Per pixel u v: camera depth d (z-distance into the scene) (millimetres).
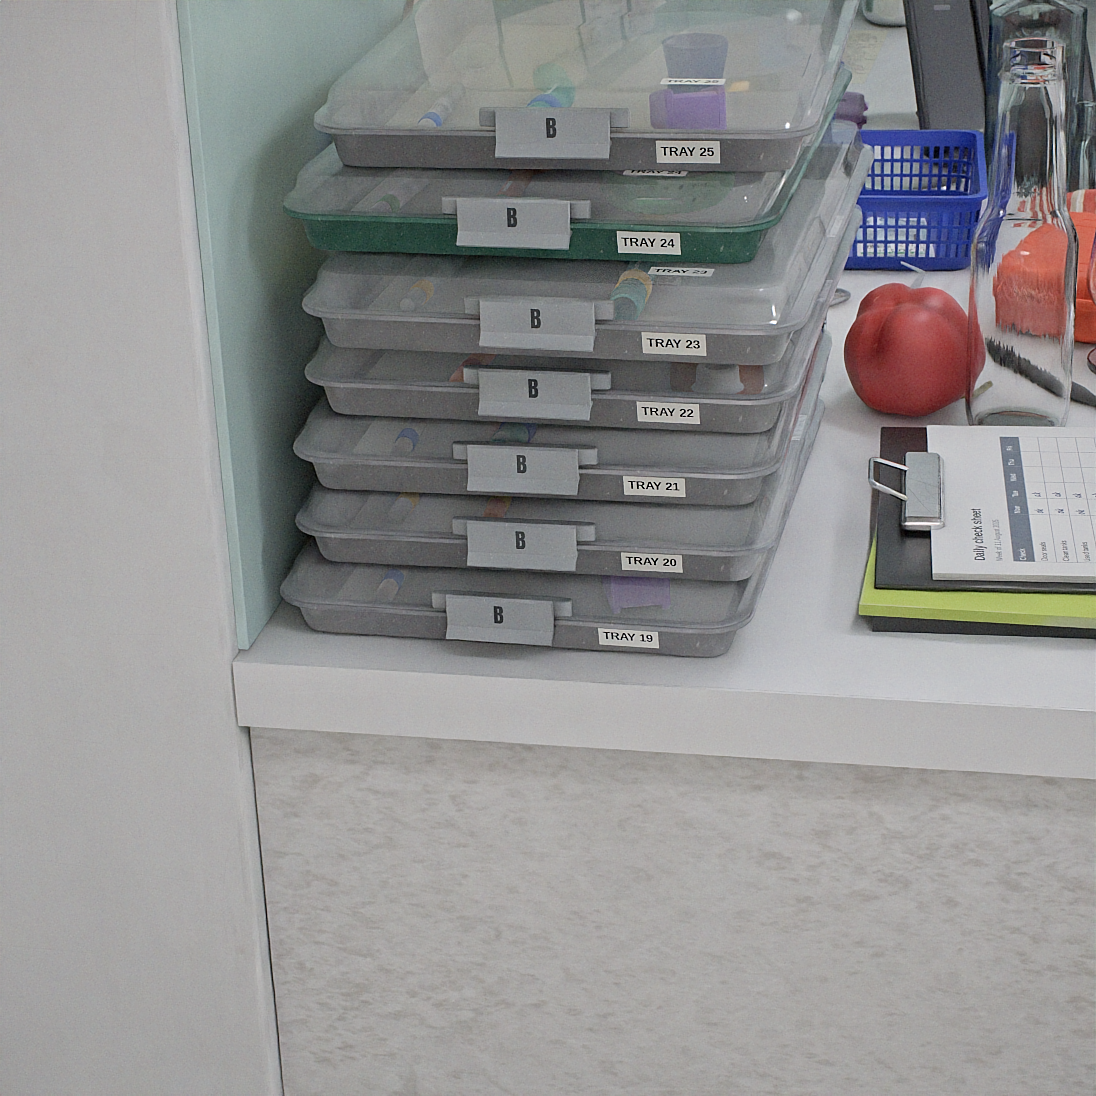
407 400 1193
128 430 1184
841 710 1171
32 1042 1349
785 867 1229
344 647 1236
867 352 1479
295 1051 1335
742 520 1255
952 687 1173
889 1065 1264
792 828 1219
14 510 1214
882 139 1922
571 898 1260
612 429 1273
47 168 1137
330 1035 1326
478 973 1290
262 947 1301
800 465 1381
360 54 1386
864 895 1226
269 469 1255
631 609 1254
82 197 1139
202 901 1289
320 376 1196
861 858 1218
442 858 1266
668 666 1204
